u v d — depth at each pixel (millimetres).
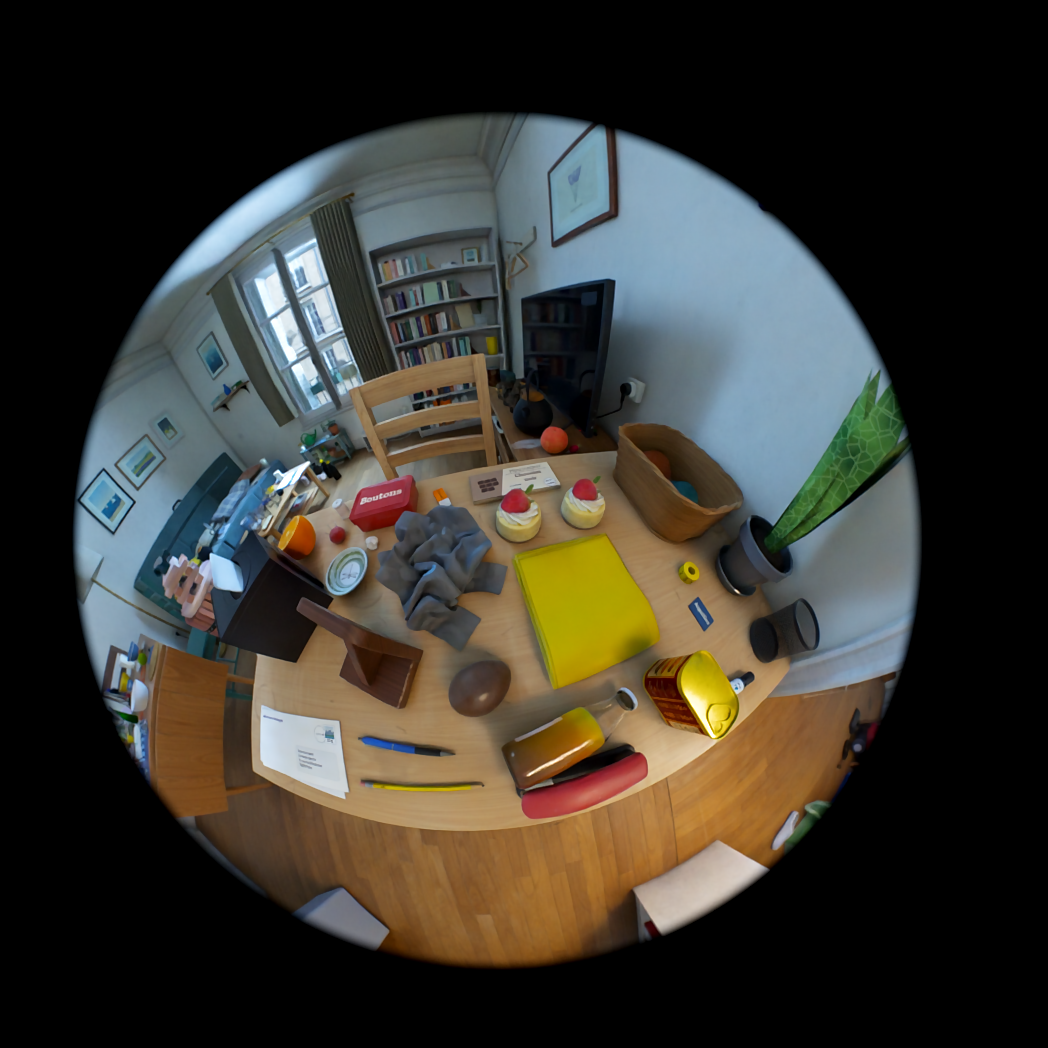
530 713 208
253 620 175
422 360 1516
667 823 294
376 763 169
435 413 566
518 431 715
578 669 215
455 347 1481
